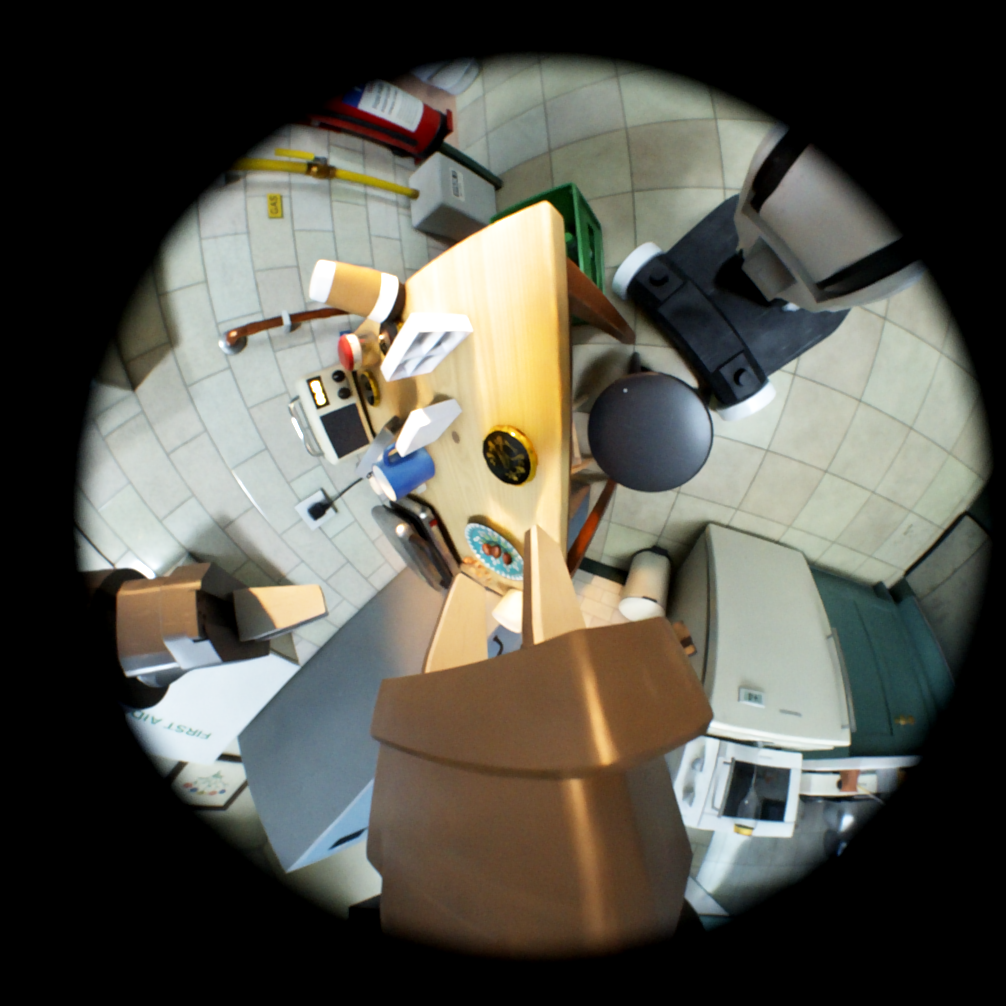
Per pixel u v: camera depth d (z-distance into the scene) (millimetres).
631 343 577
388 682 54
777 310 222
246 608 56
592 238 363
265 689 184
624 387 376
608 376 729
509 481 259
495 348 174
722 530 743
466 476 326
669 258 285
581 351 717
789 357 269
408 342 140
